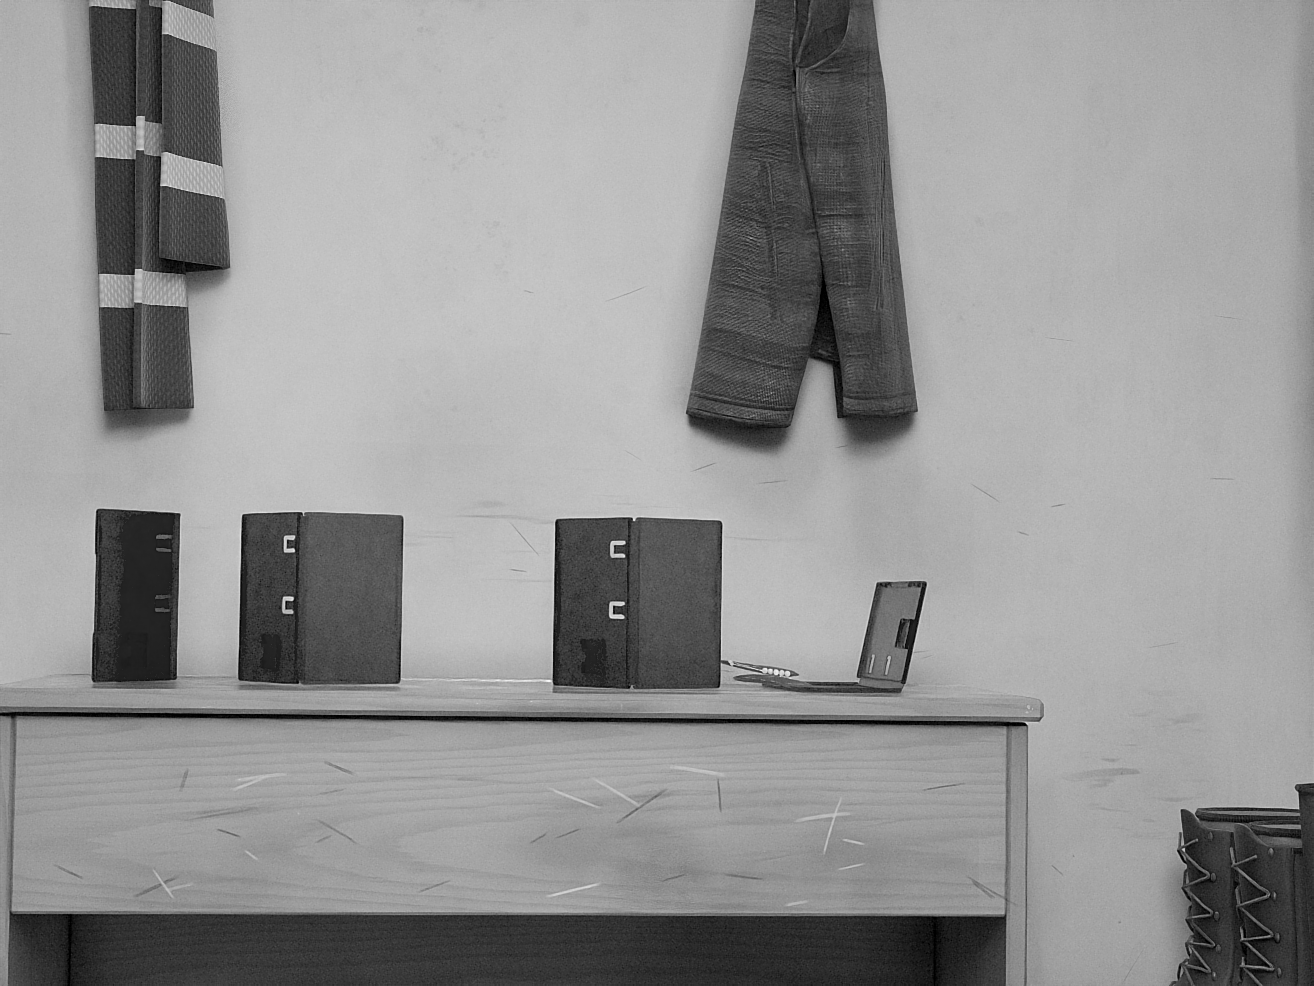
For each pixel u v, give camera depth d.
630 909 2.198
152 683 2.287
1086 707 2.638
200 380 2.568
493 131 2.608
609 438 2.604
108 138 2.483
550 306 2.605
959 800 2.229
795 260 2.508
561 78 2.617
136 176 2.441
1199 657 2.651
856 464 2.627
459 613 2.582
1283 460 2.669
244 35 2.589
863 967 2.555
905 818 2.224
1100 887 2.630
